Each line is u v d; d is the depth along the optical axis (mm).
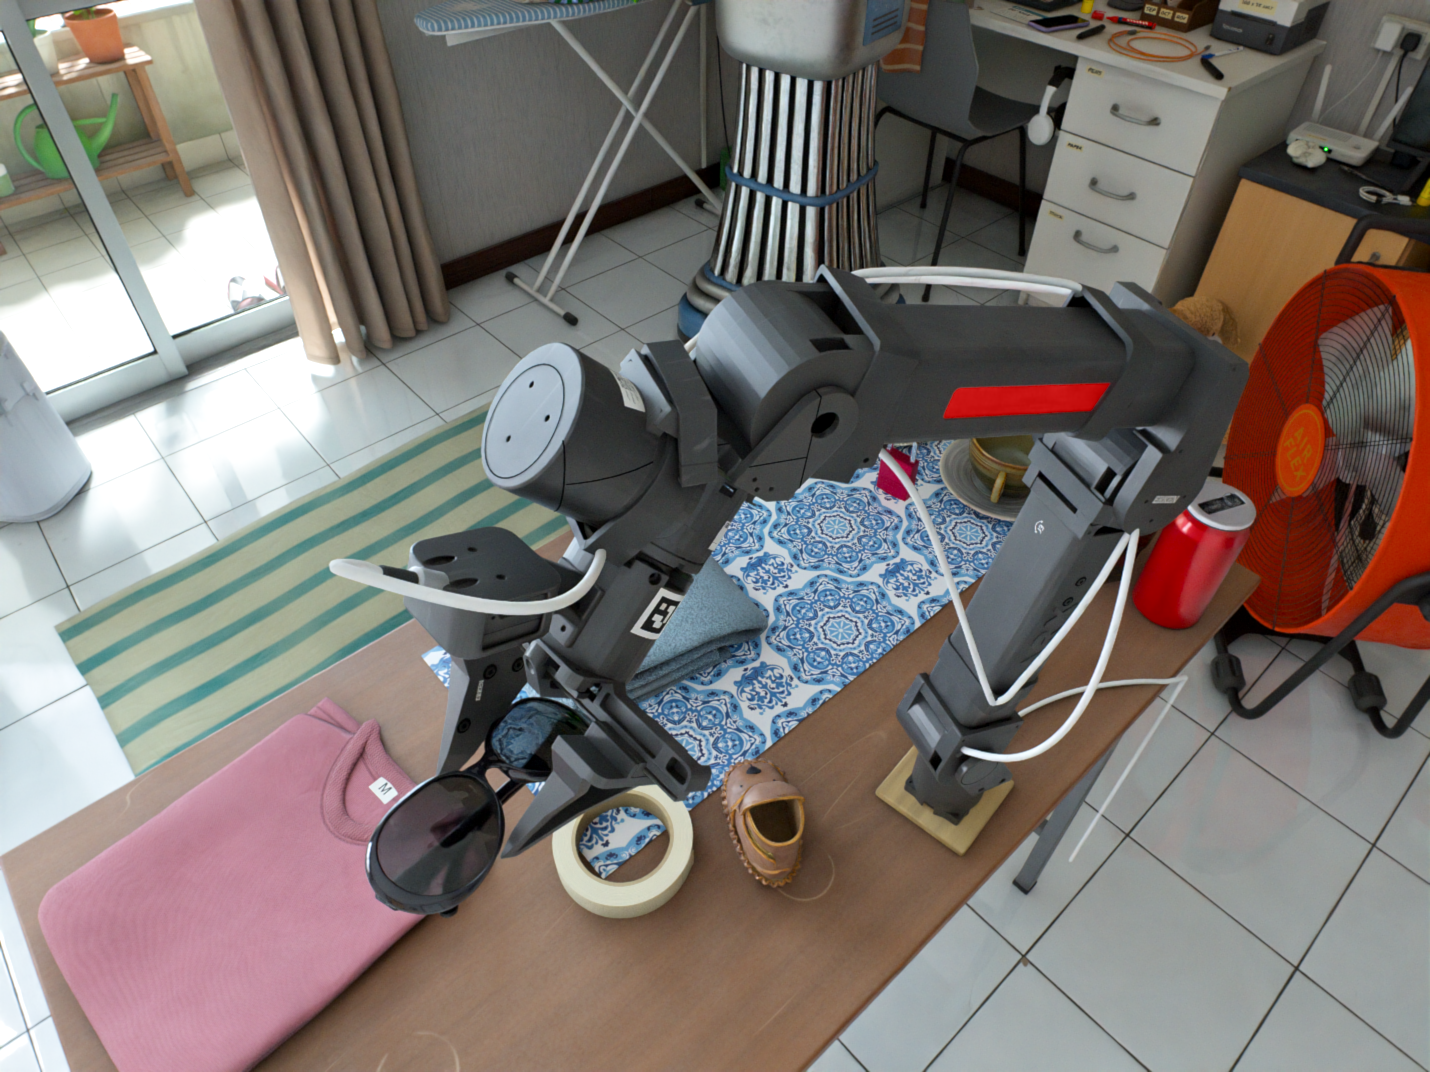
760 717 836
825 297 397
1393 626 1439
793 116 2029
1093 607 933
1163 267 2333
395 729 826
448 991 666
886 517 1024
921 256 2940
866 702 850
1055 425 448
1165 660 885
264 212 2172
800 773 797
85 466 2140
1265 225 2195
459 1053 637
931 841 752
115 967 662
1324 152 2196
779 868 692
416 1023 650
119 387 2348
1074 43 2185
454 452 2226
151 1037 626
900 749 814
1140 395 459
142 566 1960
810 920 706
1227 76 2033
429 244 2446
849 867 736
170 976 660
